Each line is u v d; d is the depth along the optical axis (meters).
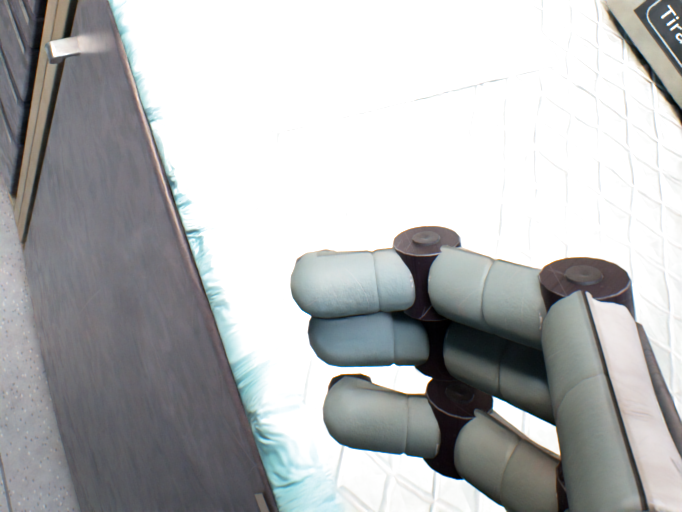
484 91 0.457
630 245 0.432
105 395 0.657
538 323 0.132
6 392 1.058
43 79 0.743
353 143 0.406
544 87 0.476
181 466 0.485
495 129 0.444
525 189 0.428
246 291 0.343
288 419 0.320
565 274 0.133
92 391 0.708
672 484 0.088
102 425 0.693
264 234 0.362
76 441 0.847
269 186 0.376
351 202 0.387
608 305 0.125
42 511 1.000
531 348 0.147
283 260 0.358
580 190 0.441
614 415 0.097
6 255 1.153
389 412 0.158
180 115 0.380
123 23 0.406
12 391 1.061
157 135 0.381
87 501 0.859
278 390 0.325
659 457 0.092
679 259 0.438
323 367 0.337
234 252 0.351
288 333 0.340
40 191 0.837
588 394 0.103
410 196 0.400
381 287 0.152
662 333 0.407
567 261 0.139
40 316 0.957
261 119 0.395
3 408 1.046
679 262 0.437
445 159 0.421
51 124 0.722
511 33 0.490
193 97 0.388
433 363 0.161
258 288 0.346
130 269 0.511
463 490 0.329
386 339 0.160
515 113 0.456
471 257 0.146
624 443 0.092
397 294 0.152
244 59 0.410
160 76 0.388
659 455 0.092
